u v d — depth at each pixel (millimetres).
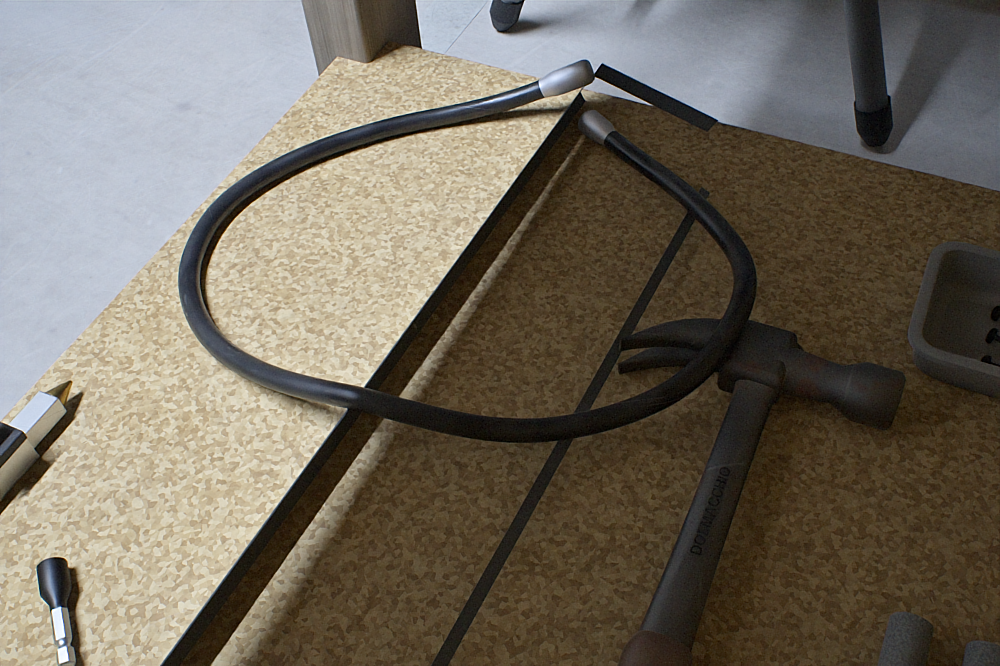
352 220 586
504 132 630
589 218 580
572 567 444
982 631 419
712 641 421
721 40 947
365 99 656
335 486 474
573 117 635
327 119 644
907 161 833
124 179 856
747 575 439
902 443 477
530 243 569
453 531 457
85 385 517
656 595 415
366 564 449
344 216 588
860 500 459
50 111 918
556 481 472
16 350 742
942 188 584
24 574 452
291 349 527
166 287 558
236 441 492
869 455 474
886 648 403
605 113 638
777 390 478
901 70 909
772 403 475
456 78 666
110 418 504
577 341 523
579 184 598
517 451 483
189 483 478
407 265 562
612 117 635
